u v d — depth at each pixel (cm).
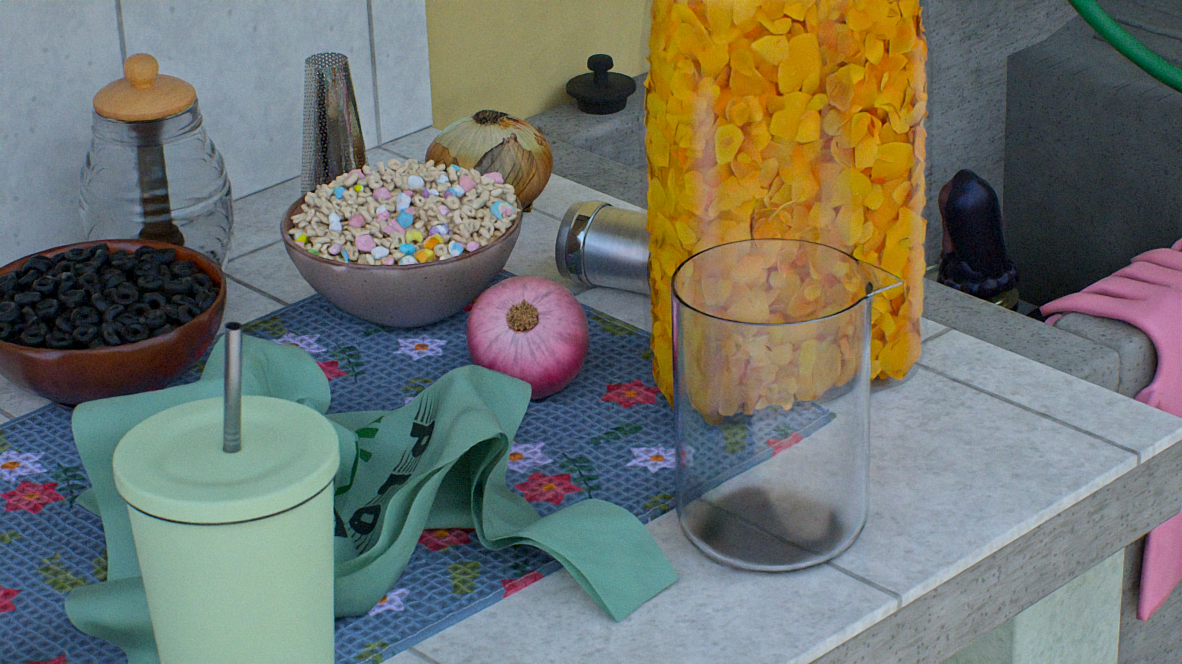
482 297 157.7
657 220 150.6
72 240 177.8
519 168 178.8
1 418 159.8
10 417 159.9
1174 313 169.6
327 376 162.6
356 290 162.0
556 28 204.2
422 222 164.5
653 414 157.0
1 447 156.1
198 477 117.2
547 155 181.0
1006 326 170.4
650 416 156.8
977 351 163.2
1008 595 147.0
